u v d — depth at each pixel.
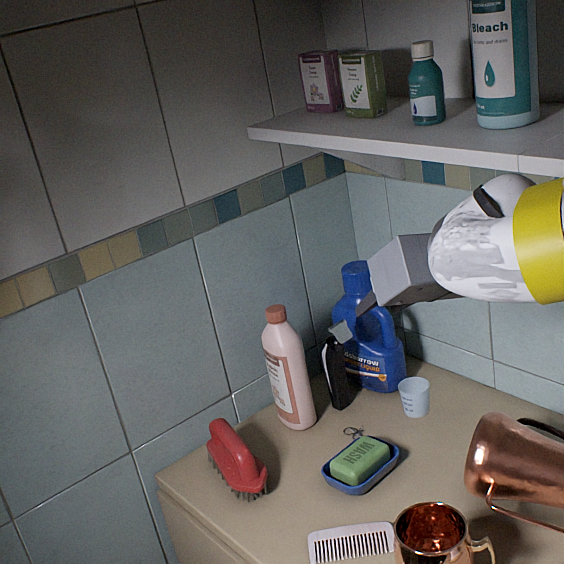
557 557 0.934
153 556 1.289
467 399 1.267
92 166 1.061
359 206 1.375
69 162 1.039
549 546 0.952
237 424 1.323
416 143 0.920
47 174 1.024
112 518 1.219
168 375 1.224
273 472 1.184
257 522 1.087
